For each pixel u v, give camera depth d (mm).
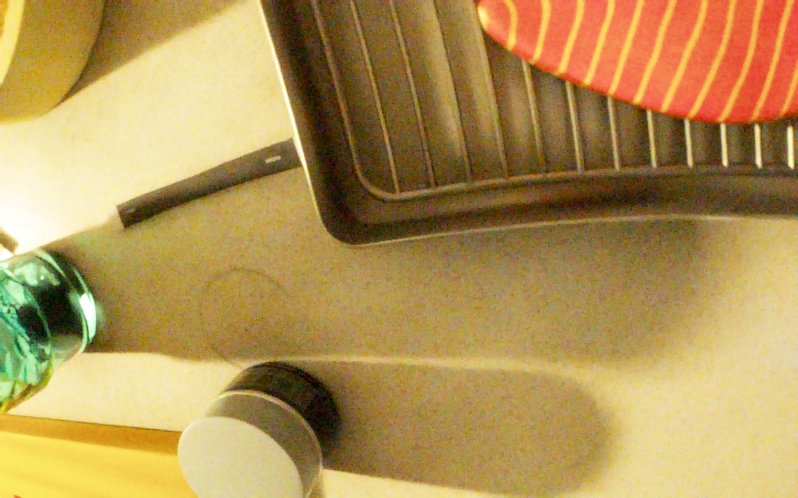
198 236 210
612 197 131
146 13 158
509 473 211
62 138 207
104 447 287
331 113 157
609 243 143
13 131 215
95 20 162
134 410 293
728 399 148
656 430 169
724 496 167
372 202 171
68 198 226
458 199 157
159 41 164
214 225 204
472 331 184
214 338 239
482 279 171
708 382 149
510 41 101
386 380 213
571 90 110
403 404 216
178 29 159
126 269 237
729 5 63
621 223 138
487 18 100
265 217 193
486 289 173
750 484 158
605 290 152
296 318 214
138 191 209
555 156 135
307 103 144
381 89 146
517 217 136
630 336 156
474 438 209
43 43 150
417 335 195
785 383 132
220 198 196
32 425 332
